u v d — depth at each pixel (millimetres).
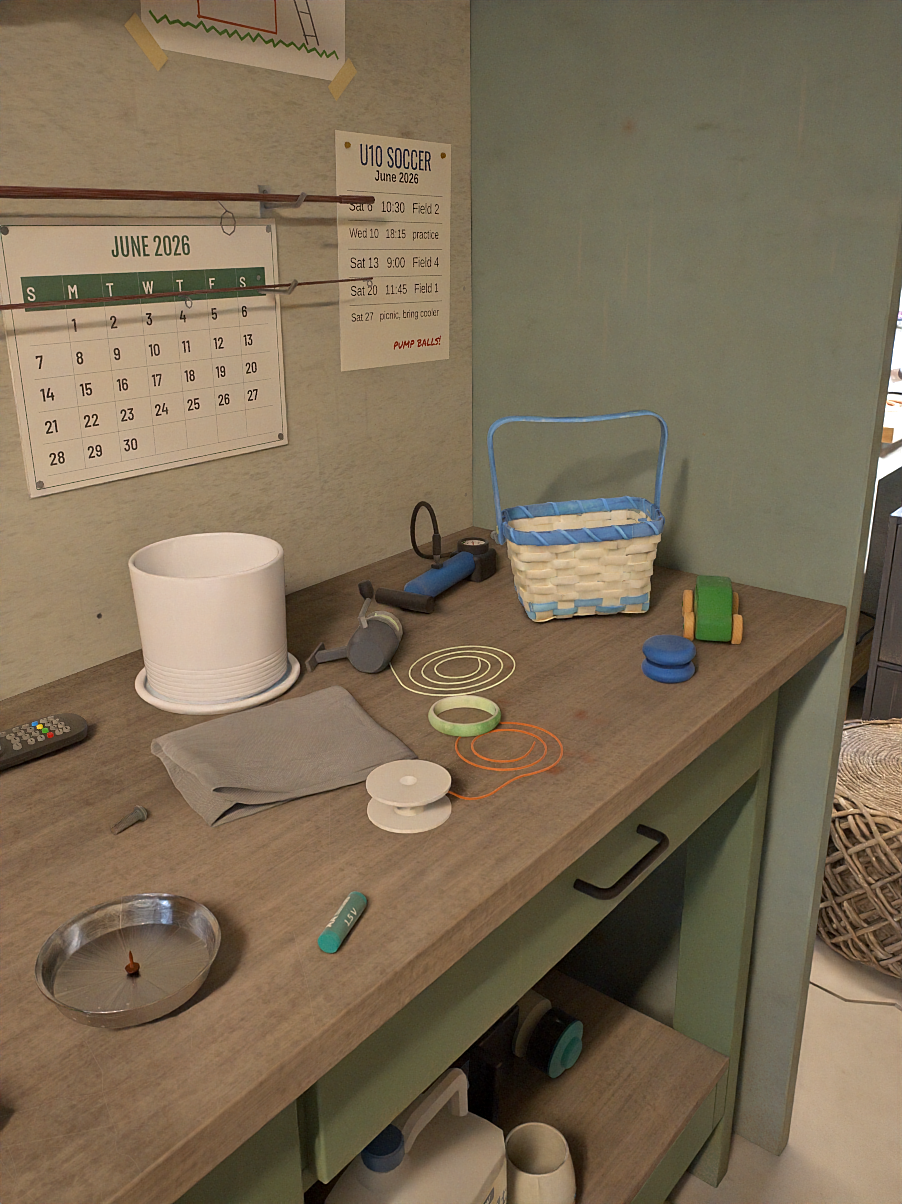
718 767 1121
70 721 954
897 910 1866
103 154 1008
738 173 1206
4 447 992
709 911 1394
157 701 1008
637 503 1276
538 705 1013
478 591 1319
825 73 1118
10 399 986
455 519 1569
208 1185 613
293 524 1309
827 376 1206
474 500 1594
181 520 1172
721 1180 1539
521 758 913
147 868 767
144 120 1034
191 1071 585
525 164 1377
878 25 1074
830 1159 1575
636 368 1358
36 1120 554
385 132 1291
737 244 1229
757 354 1251
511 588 1328
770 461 1278
